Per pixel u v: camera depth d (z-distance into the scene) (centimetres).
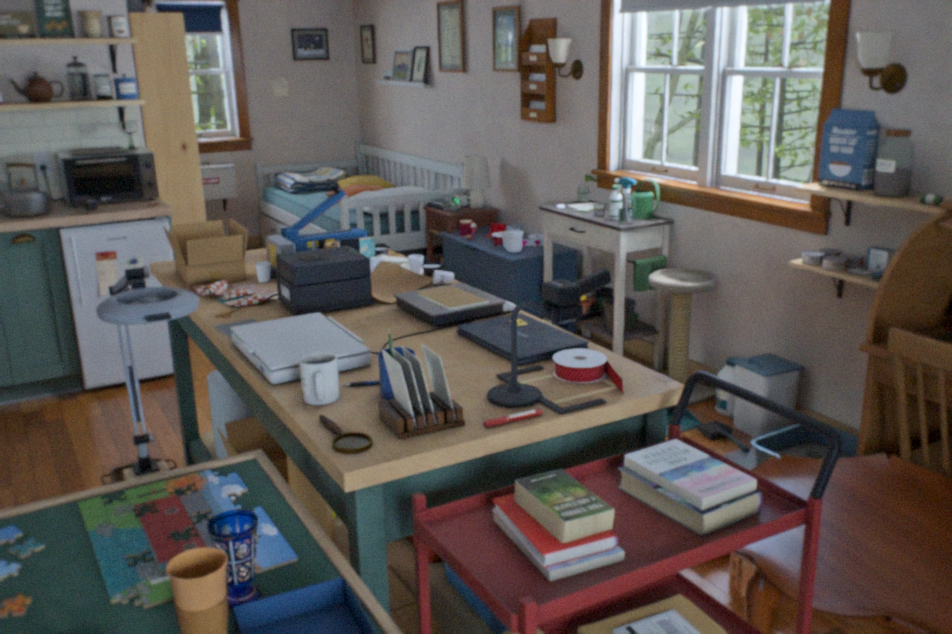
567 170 523.2
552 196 541.3
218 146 734.4
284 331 236.1
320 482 199.7
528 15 532.9
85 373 447.1
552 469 198.9
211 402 329.1
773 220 390.8
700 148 429.2
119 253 440.8
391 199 601.6
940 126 319.4
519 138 563.4
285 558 164.9
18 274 425.7
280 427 222.9
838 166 341.6
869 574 205.1
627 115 479.6
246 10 720.4
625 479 178.2
